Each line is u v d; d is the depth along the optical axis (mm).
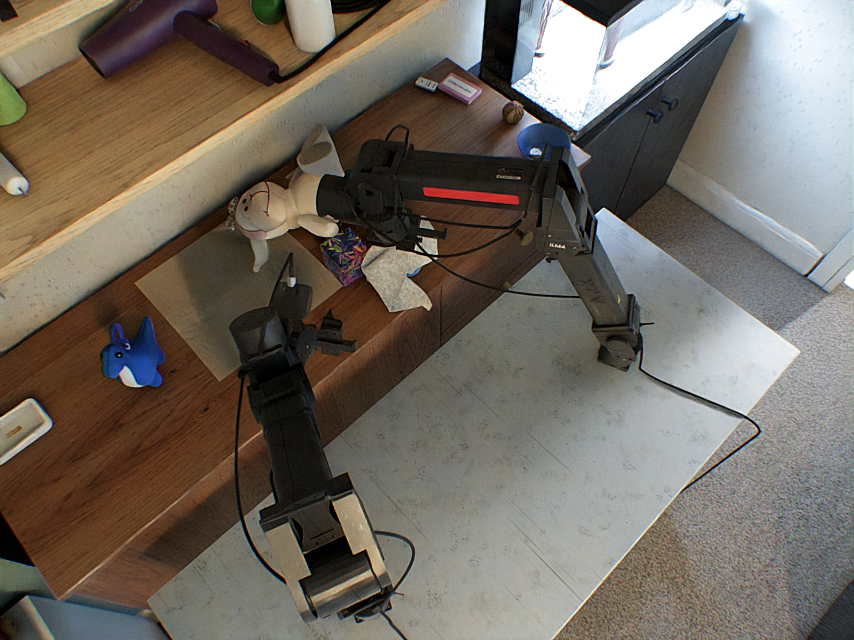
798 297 2099
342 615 852
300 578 570
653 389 1088
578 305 1167
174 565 1174
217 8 902
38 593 1161
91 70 885
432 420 1063
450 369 1107
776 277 2136
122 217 1136
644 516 988
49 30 622
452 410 1071
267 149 1285
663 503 997
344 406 1269
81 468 1026
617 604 1662
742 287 2118
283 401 742
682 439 1046
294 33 883
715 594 1672
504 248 1341
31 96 861
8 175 755
